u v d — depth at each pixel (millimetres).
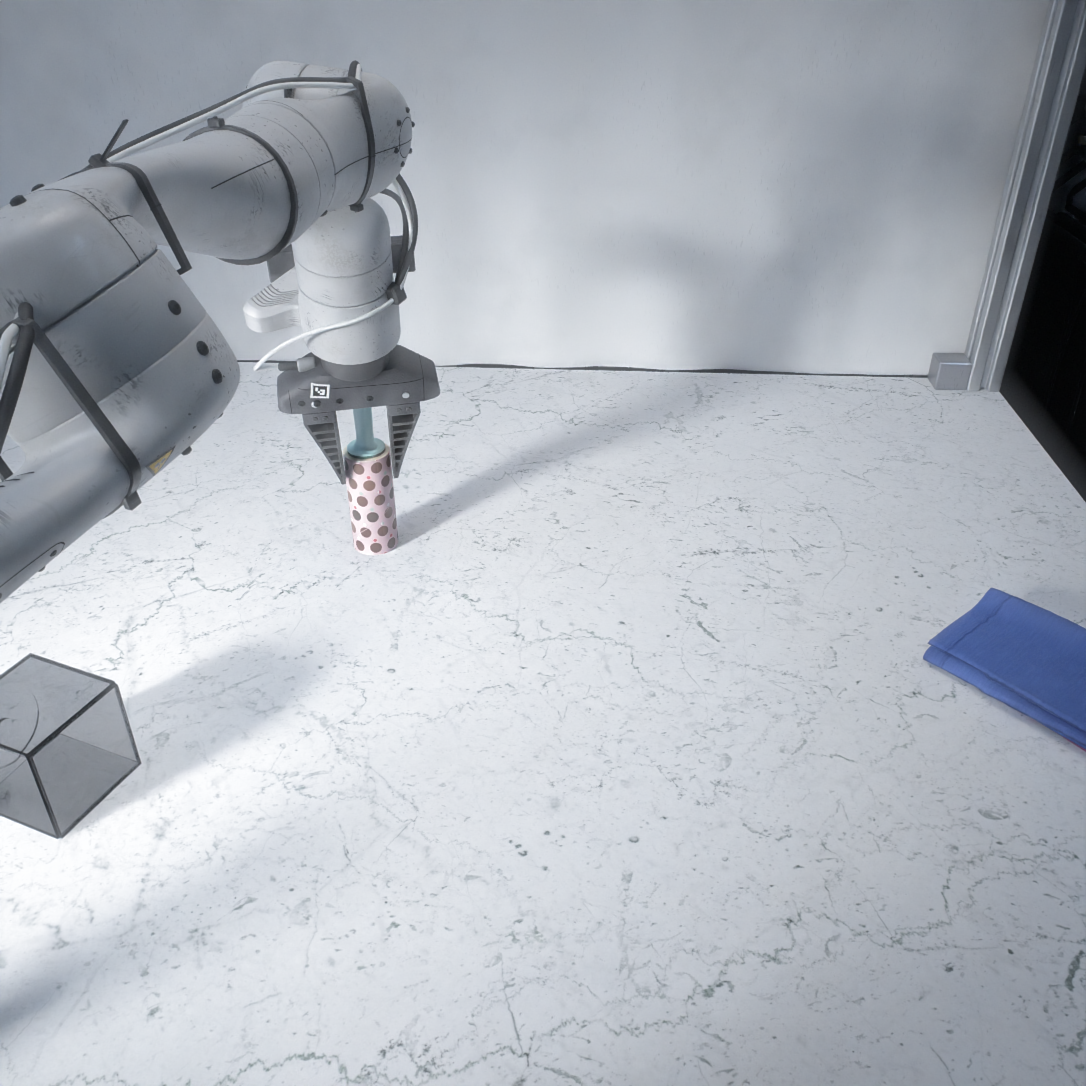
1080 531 984
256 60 1145
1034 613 825
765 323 1280
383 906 620
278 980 577
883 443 1142
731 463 1102
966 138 1148
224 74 1155
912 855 653
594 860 649
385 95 620
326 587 904
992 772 714
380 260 712
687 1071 533
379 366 792
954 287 1242
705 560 941
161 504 1027
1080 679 768
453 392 1258
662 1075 531
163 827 672
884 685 793
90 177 387
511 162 1192
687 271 1247
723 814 682
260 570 927
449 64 1139
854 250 1221
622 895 626
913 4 1079
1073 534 980
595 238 1238
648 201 1208
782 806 688
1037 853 654
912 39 1097
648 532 983
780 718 761
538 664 814
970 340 1256
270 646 834
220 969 583
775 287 1254
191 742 739
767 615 870
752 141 1166
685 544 964
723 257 1240
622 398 1244
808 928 606
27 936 602
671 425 1180
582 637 844
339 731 749
